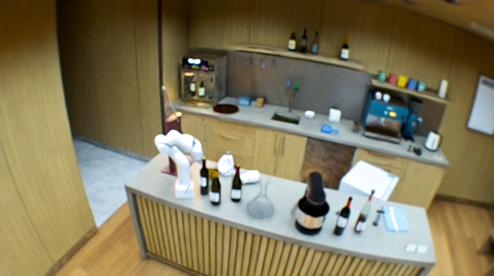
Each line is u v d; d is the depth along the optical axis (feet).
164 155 8.209
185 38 12.269
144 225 7.478
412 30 8.709
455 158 9.798
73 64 12.664
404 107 8.939
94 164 12.829
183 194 6.493
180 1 11.078
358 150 9.533
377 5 8.909
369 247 5.123
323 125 10.250
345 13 9.569
